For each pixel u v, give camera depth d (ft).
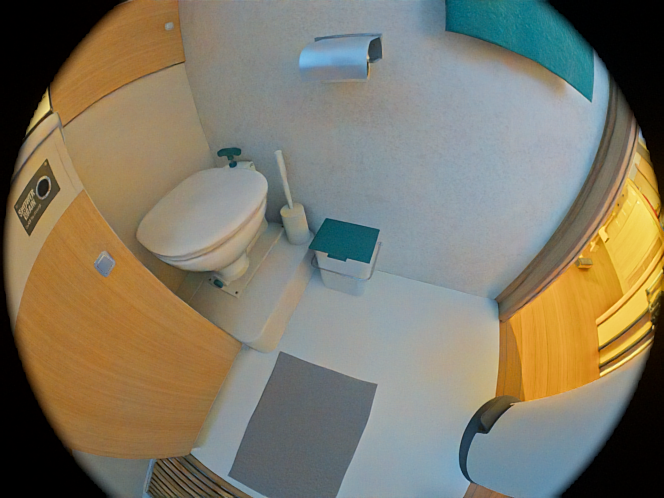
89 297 0.458
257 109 1.535
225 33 0.870
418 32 0.673
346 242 2.037
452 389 1.687
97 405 0.323
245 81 1.306
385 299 2.515
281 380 1.922
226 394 1.786
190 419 1.152
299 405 1.739
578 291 1.987
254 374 1.970
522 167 1.043
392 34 0.750
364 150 1.579
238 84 1.339
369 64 0.913
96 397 0.343
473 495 0.648
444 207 1.686
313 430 1.557
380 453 1.345
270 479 1.131
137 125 1.047
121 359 0.623
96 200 0.894
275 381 1.912
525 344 1.787
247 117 1.630
